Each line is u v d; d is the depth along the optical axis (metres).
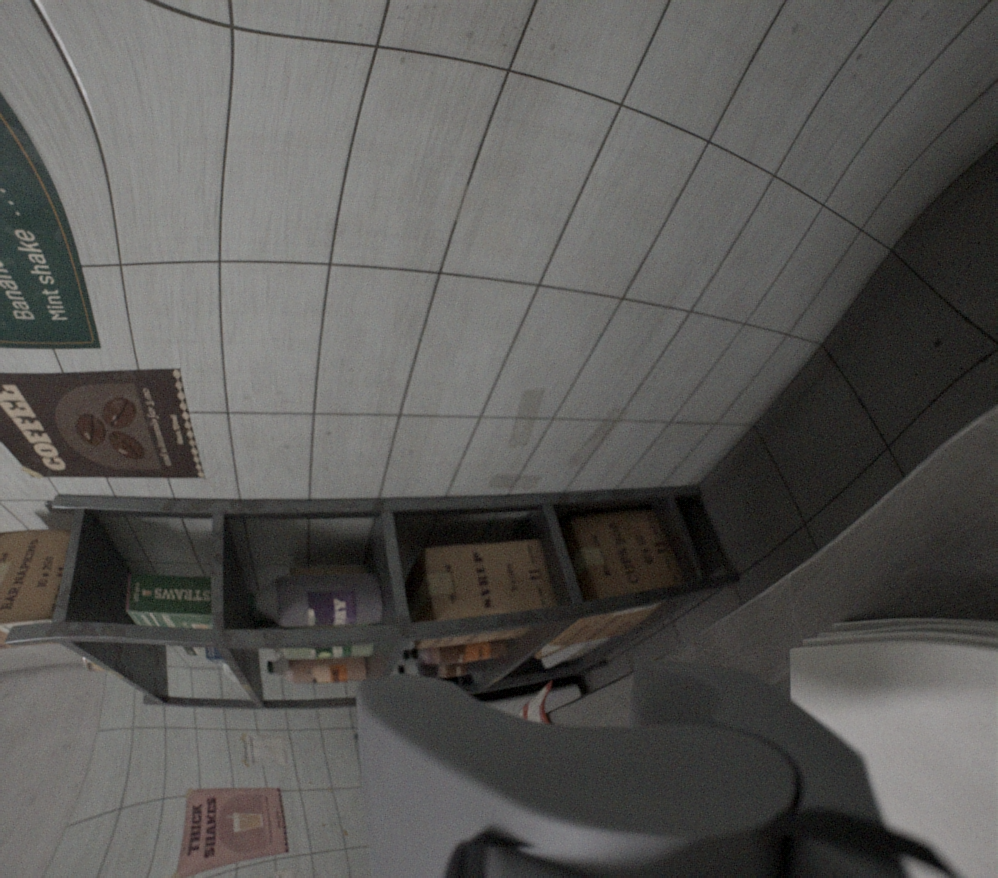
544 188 0.623
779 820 0.053
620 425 1.105
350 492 1.073
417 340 0.787
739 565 1.284
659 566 1.300
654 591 1.174
